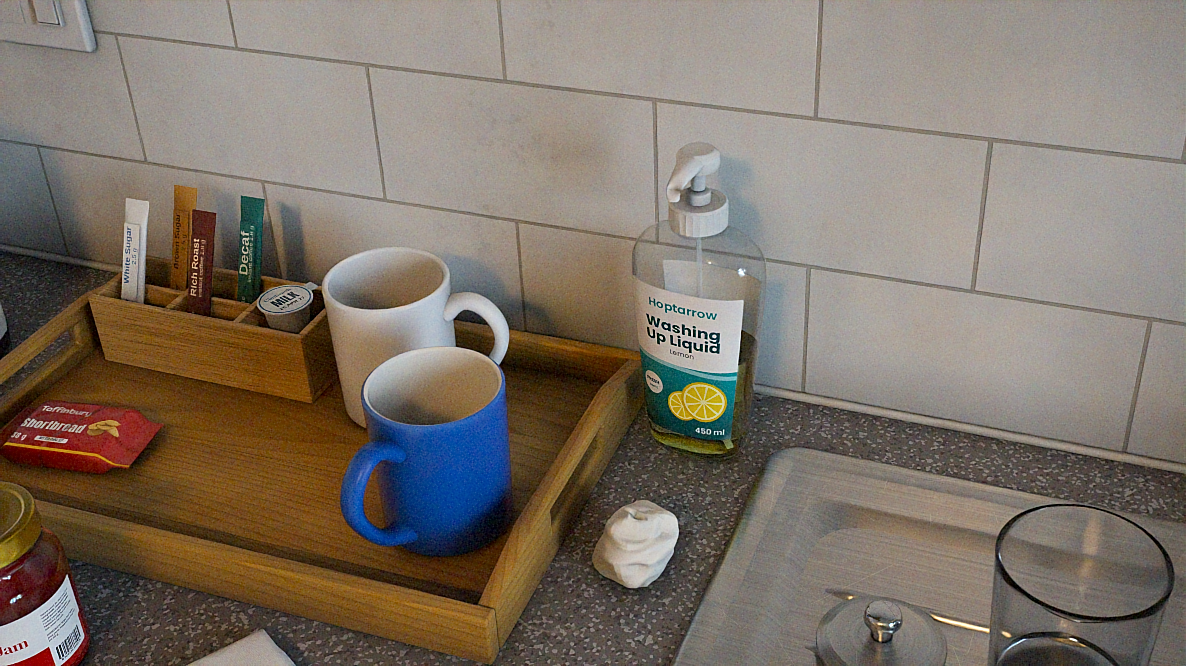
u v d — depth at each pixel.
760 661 0.743
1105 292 0.817
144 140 1.037
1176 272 0.795
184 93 0.999
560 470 0.810
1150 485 0.846
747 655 0.742
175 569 0.800
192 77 0.988
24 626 0.715
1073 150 0.780
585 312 0.967
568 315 0.974
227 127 1.000
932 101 0.796
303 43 0.937
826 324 0.900
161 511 0.852
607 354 0.931
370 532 0.764
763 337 0.923
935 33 0.775
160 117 1.019
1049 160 0.789
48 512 0.819
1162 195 0.775
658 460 0.886
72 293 1.091
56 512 0.818
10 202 1.126
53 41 1.005
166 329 0.953
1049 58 0.759
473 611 0.735
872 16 0.783
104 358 0.995
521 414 0.918
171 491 0.867
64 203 1.103
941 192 0.823
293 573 0.766
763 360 0.933
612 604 0.781
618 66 0.858
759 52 0.819
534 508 0.783
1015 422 0.886
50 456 0.881
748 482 0.864
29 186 1.108
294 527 0.834
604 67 0.862
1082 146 0.777
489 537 0.807
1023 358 0.860
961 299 0.854
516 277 0.974
